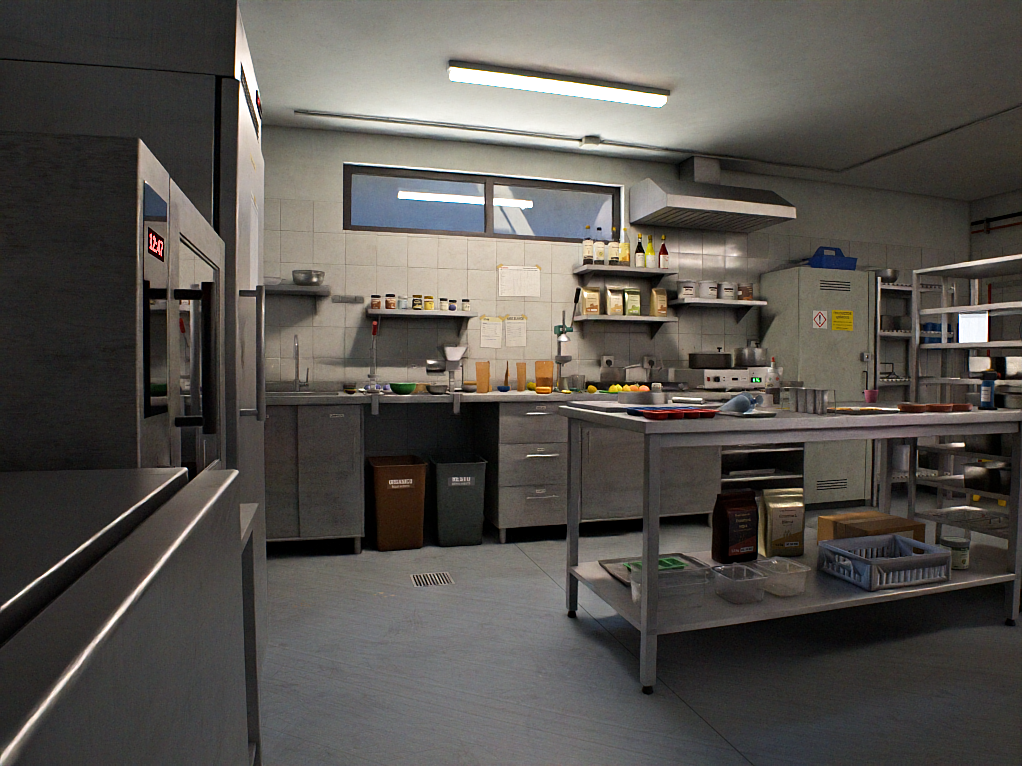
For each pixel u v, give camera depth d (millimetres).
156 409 895
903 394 5618
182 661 451
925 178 5135
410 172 4440
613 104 3802
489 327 4555
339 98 3711
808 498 4789
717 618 2186
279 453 3571
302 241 4195
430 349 4448
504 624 2711
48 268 781
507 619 2766
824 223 5334
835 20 2788
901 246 5569
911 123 3968
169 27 1526
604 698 2093
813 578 2589
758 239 5151
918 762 1695
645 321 4706
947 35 2864
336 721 1937
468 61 3259
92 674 275
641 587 2243
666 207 4328
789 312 4829
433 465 3961
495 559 3637
